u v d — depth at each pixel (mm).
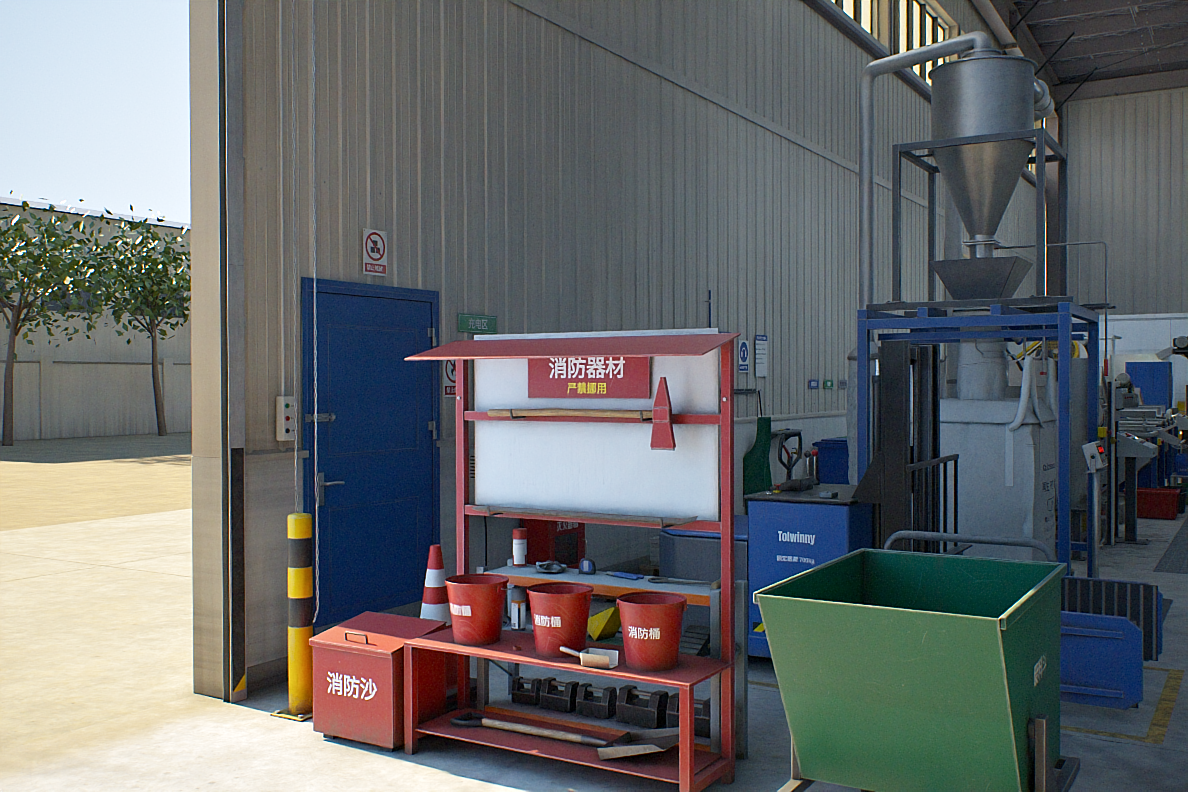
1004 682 3116
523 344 4760
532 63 7894
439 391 6996
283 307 5872
